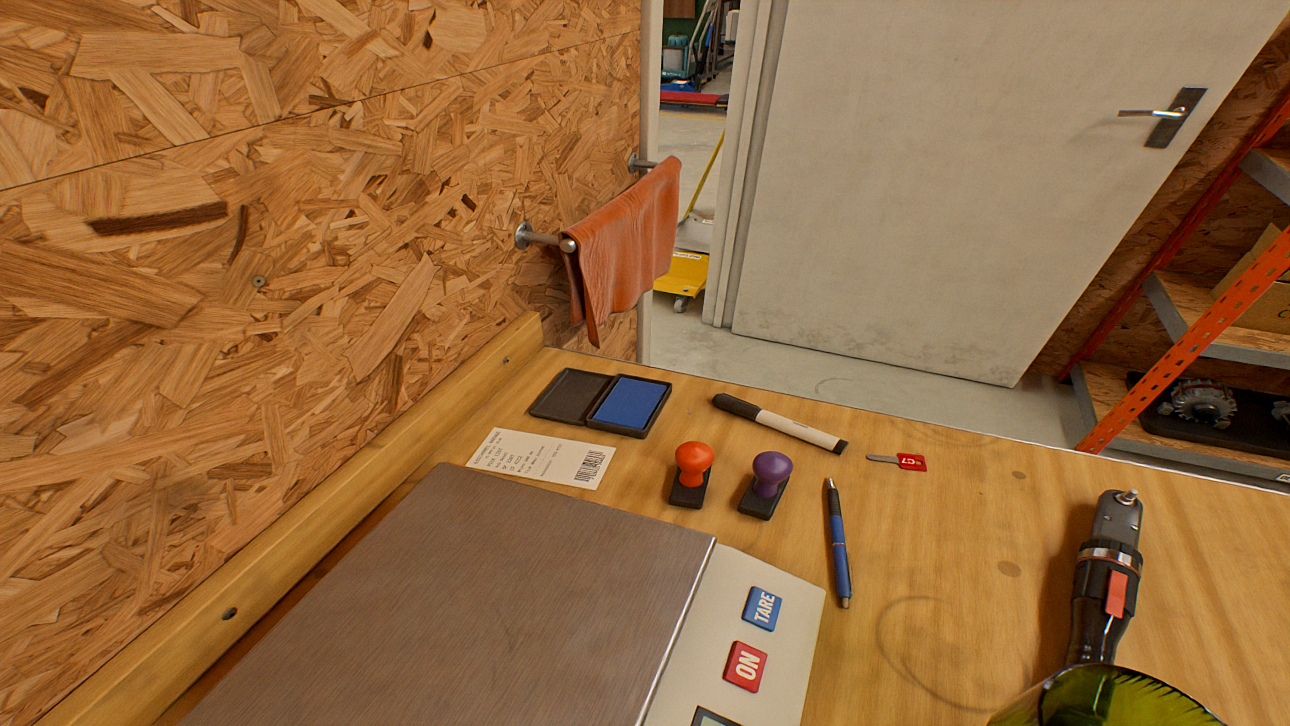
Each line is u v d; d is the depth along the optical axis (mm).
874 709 371
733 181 1818
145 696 349
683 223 2868
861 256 1800
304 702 320
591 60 642
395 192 438
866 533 483
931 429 589
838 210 1723
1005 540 479
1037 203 1521
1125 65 1268
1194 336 1340
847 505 507
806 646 385
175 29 278
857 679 387
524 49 527
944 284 1768
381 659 340
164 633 353
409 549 402
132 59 266
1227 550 472
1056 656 400
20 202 246
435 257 503
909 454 557
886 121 1511
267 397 390
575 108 643
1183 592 441
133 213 285
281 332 384
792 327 2085
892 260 1773
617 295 755
